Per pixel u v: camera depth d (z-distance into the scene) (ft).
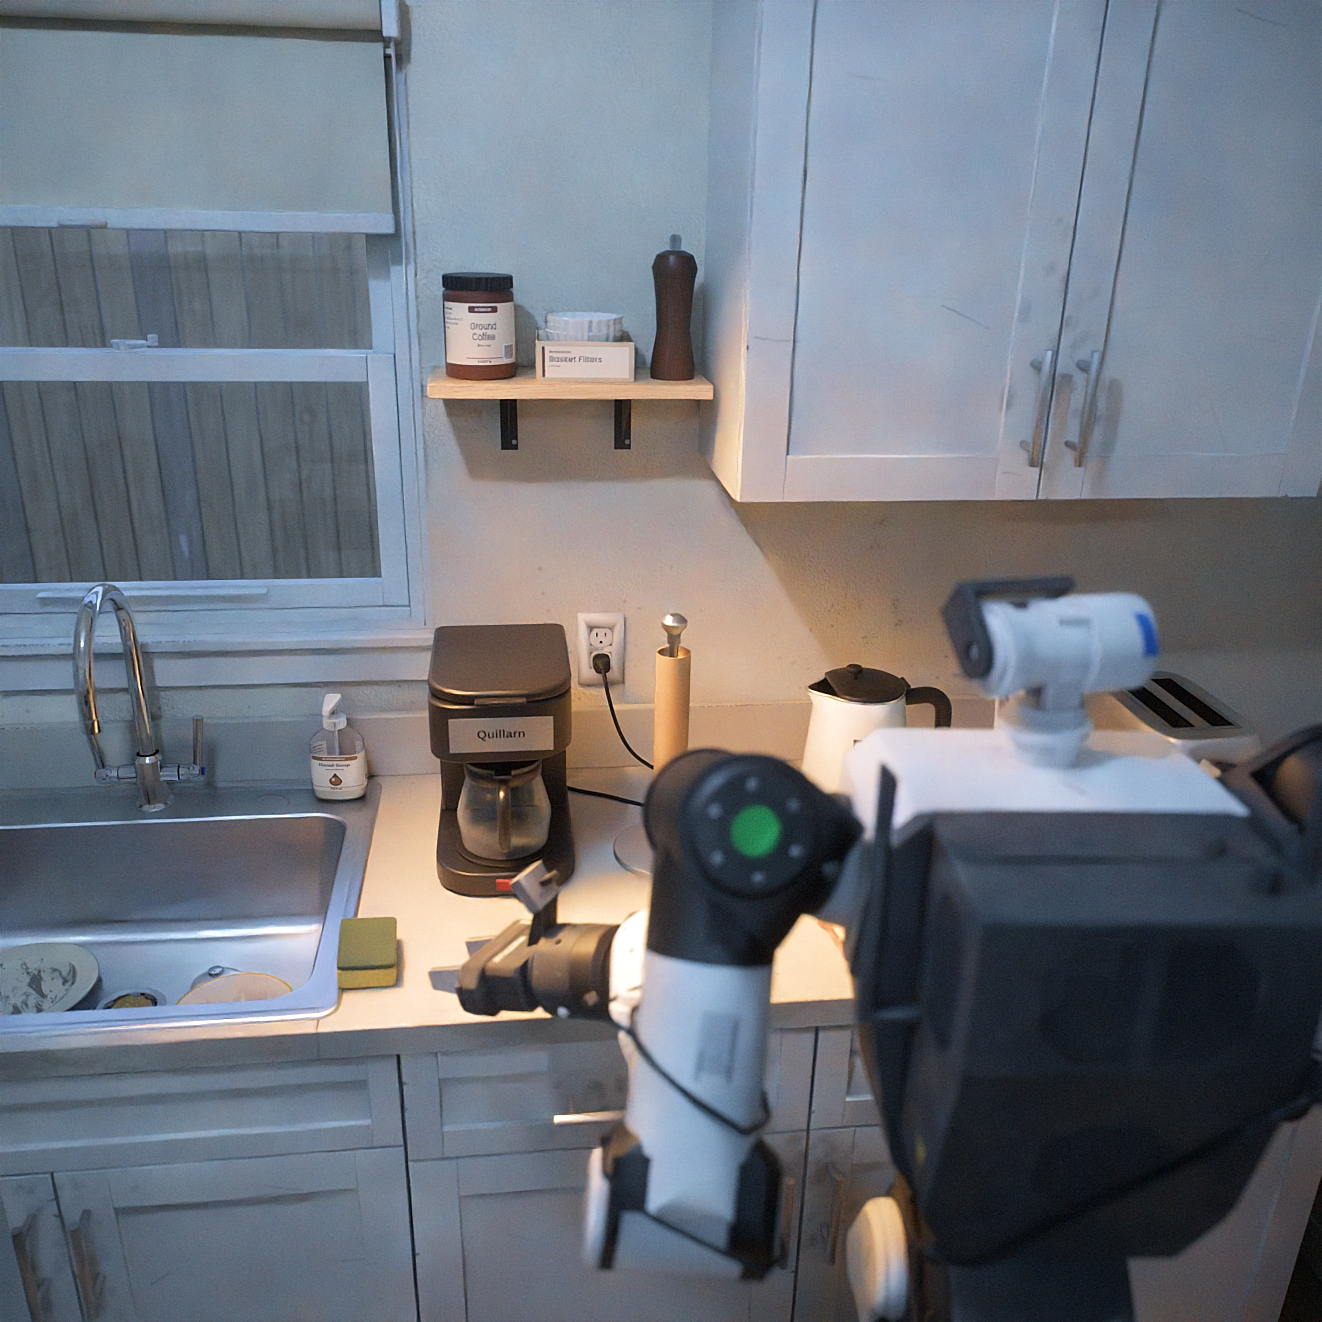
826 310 4.513
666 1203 2.487
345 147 4.931
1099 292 4.593
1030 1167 2.353
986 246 4.499
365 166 4.967
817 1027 4.503
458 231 5.163
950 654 6.234
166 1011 4.243
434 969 3.847
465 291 4.842
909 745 2.755
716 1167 2.492
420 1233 4.603
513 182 5.118
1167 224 4.555
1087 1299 2.663
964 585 2.595
